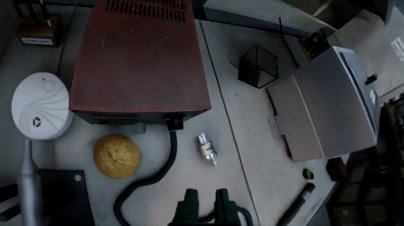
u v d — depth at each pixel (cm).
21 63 17.7
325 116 27.3
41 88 15.8
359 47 67.6
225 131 31.2
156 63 19.6
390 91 49.1
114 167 16.2
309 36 72.5
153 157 22.2
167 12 27.1
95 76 14.8
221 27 51.0
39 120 13.7
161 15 24.6
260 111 38.7
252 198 23.9
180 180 21.6
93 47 16.4
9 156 9.4
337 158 36.1
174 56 21.5
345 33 75.7
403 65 43.8
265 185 26.5
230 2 53.1
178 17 26.2
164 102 17.2
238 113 35.4
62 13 27.4
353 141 20.6
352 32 71.7
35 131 12.4
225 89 37.8
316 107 29.6
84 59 15.1
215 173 24.8
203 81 21.4
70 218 9.5
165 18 24.7
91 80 14.4
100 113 13.9
